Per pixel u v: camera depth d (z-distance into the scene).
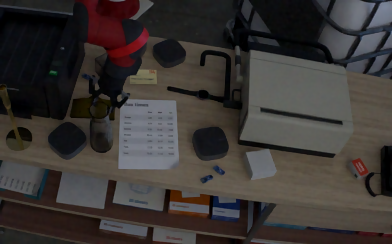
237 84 1.855
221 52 1.860
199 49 1.937
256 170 1.588
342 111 1.595
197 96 1.782
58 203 1.910
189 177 1.588
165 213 1.957
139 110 1.718
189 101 1.774
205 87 1.824
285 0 2.448
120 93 1.416
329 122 1.570
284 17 2.504
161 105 1.745
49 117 1.626
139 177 1.562
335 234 1.997
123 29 1.235
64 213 2.290
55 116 1.613
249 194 1.580
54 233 2.219
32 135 1.594
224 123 1.737
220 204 1.959
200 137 1.650
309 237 1.975
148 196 1.977
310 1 2.243
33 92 1.509
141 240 2.269
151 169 1.585
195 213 1.938
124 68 1.320
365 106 1.885
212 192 1.585
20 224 2.214
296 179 1.638
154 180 1.563
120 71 1.326
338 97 1.630
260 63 1.670
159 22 3.349
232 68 1.901
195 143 1.633
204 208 1.943
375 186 1.663
